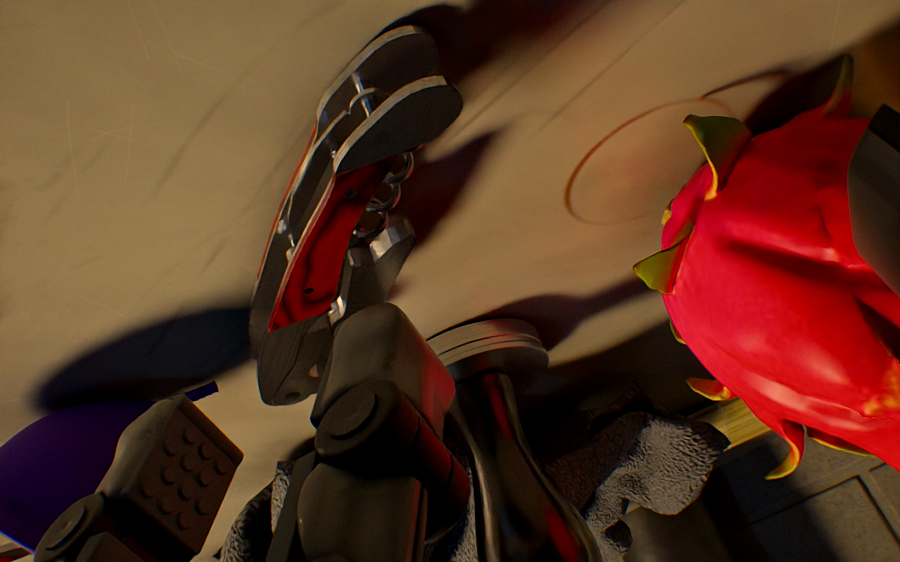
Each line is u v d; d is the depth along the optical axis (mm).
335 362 105
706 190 184
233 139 144
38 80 120
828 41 181
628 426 324
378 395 91
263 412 251
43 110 124
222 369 217
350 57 137
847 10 174
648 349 327
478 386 249
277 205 164
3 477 179
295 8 124
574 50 155
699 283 183
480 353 238
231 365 217
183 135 139
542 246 219
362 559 77
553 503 226
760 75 184
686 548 674
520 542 217
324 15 127
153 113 132
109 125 131
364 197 143
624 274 254
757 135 199
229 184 154
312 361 193
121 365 198
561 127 175
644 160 199
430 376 107
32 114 124
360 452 86
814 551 699
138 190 147
